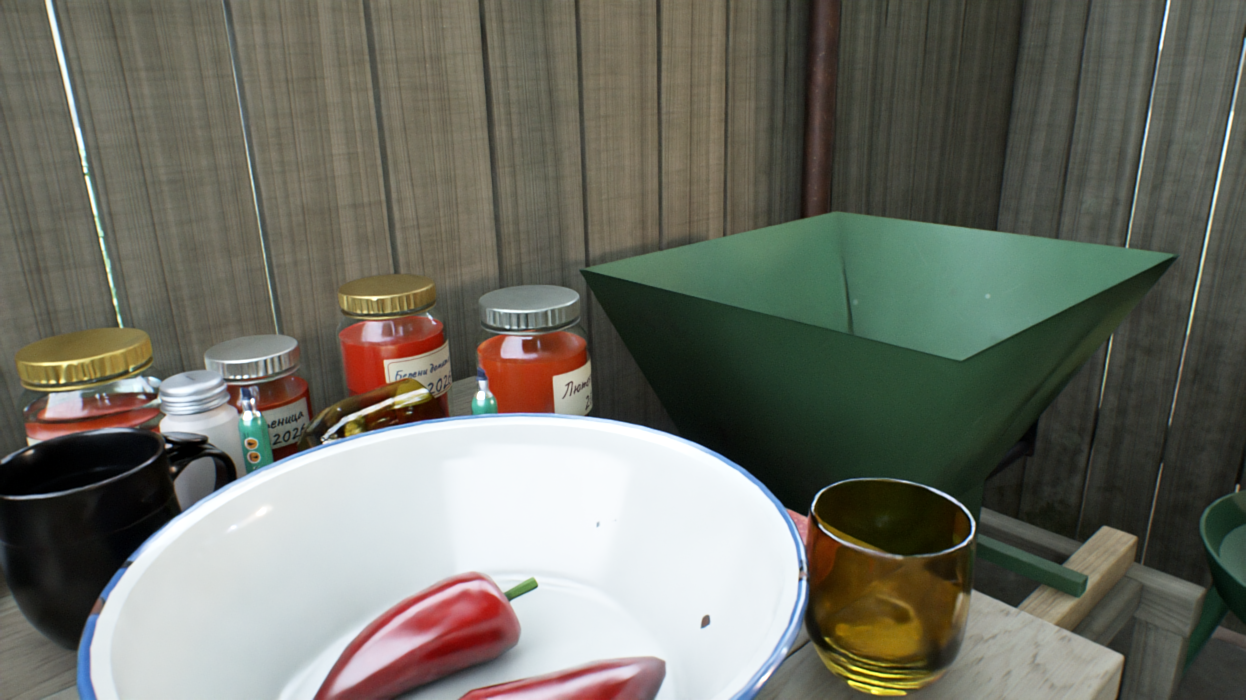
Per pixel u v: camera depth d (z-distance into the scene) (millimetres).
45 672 446
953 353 993
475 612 421
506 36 880
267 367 610
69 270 666
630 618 472
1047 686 418
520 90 906
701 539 454
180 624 385
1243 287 1451
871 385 639
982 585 1783
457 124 865
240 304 760
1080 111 1574
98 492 428
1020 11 1610
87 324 683
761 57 1150
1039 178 1656
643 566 479
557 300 619
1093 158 1576
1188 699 1458
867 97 1337
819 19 1167
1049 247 928
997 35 1571
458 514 512
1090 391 1680
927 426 621
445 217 880
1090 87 1552
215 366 605
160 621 375
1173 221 1505
